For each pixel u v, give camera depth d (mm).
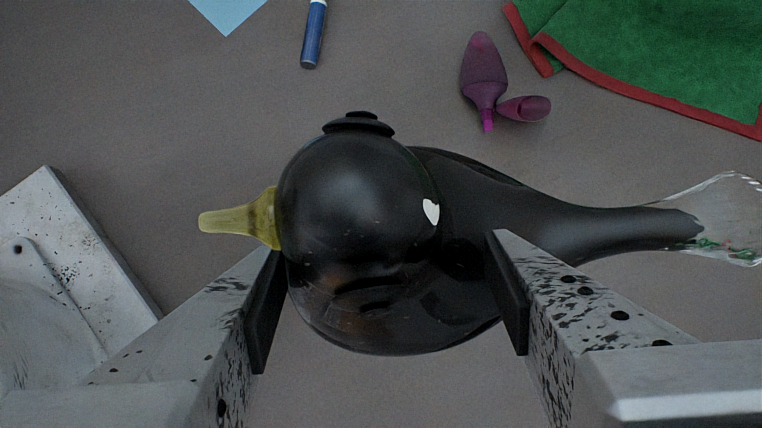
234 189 329
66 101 342
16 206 313
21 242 304
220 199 328
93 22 353
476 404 301
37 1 357
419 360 306
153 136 336
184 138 336
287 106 338
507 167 327
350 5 350
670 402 59
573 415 71
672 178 323
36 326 255
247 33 348
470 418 300
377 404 302
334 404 303
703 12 313
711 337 305
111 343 297
